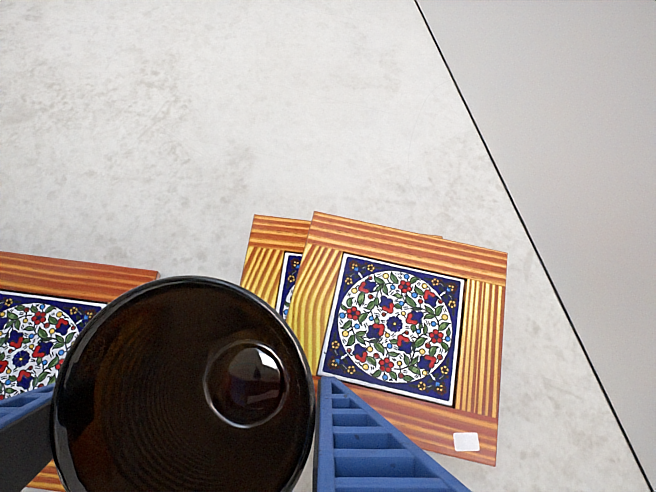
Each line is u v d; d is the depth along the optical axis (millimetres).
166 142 308
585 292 247
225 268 272
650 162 191
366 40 353
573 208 243
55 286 255
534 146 264
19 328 245
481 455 219
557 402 246
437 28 347
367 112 324
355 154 309
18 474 114
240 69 337
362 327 242
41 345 242
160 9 361
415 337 241
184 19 357
